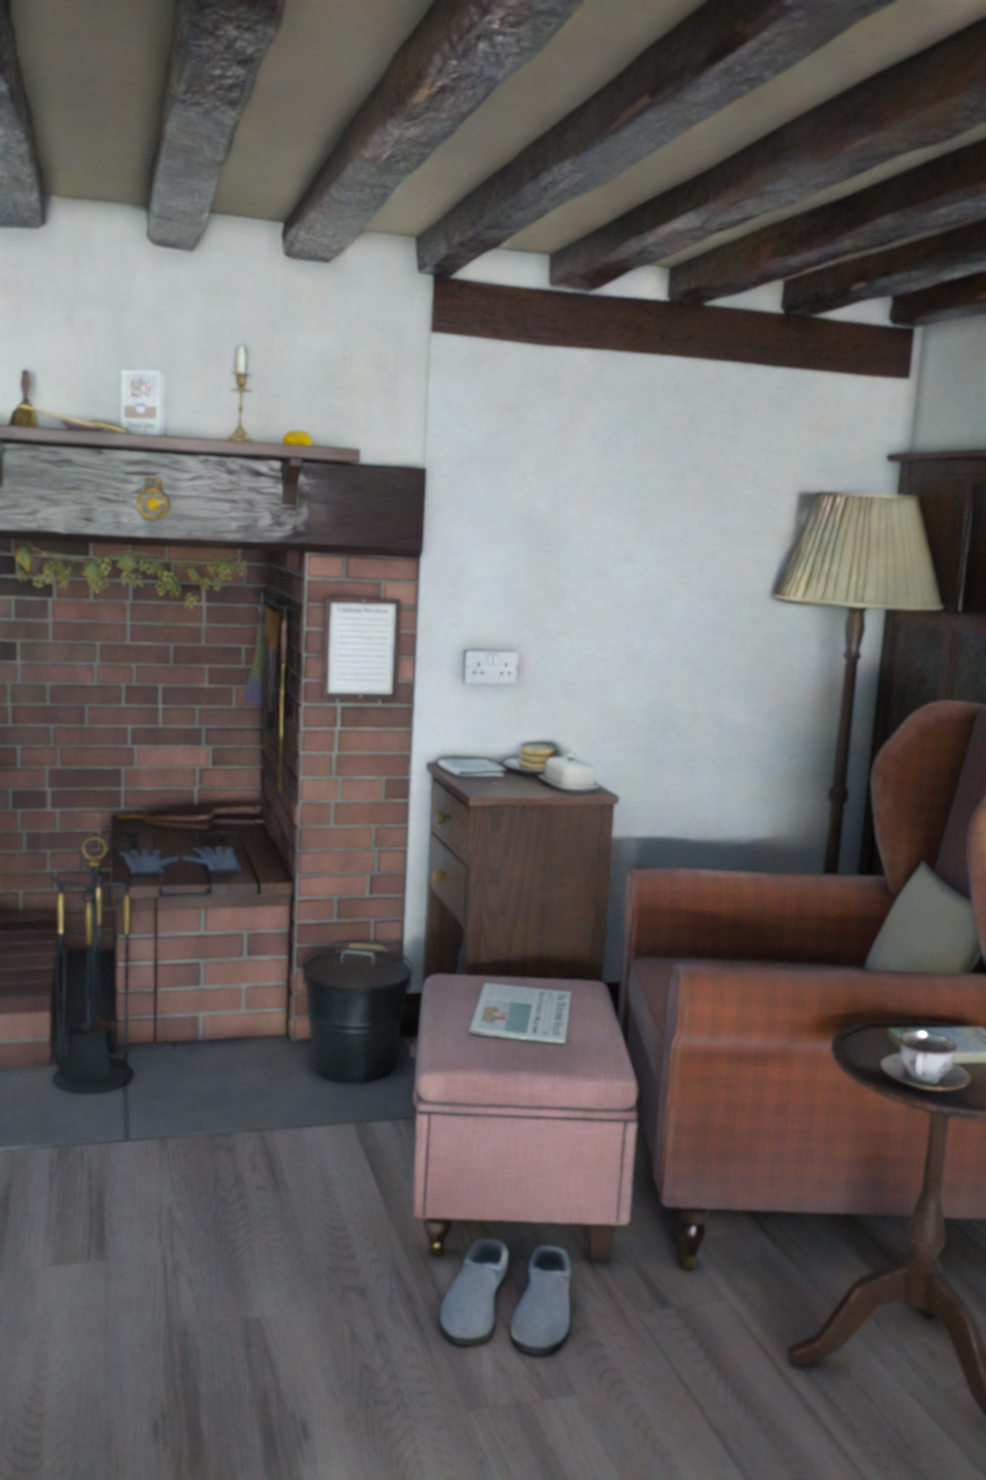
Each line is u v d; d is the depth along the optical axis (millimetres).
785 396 3691
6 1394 2144
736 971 2501
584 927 3310
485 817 3178
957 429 3620
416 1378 2239
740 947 3166
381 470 3386
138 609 4106
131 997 3510
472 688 3584
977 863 2523
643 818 3799
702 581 3720
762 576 3770
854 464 3789
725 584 3741
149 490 3222
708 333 3588
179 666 4178
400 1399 2184
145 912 3480
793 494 3752
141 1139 3020
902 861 3134
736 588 3753
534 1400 2199
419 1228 2711
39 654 4047
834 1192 2575
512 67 1789
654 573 3674
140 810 4222
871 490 3819
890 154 2108
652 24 1832
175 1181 2845
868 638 3903
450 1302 2377
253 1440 2069
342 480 3361
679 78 1814
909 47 1870
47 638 4047
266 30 1698
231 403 3279
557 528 3571
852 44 1871
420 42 1870
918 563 3456
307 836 3527
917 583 3439
